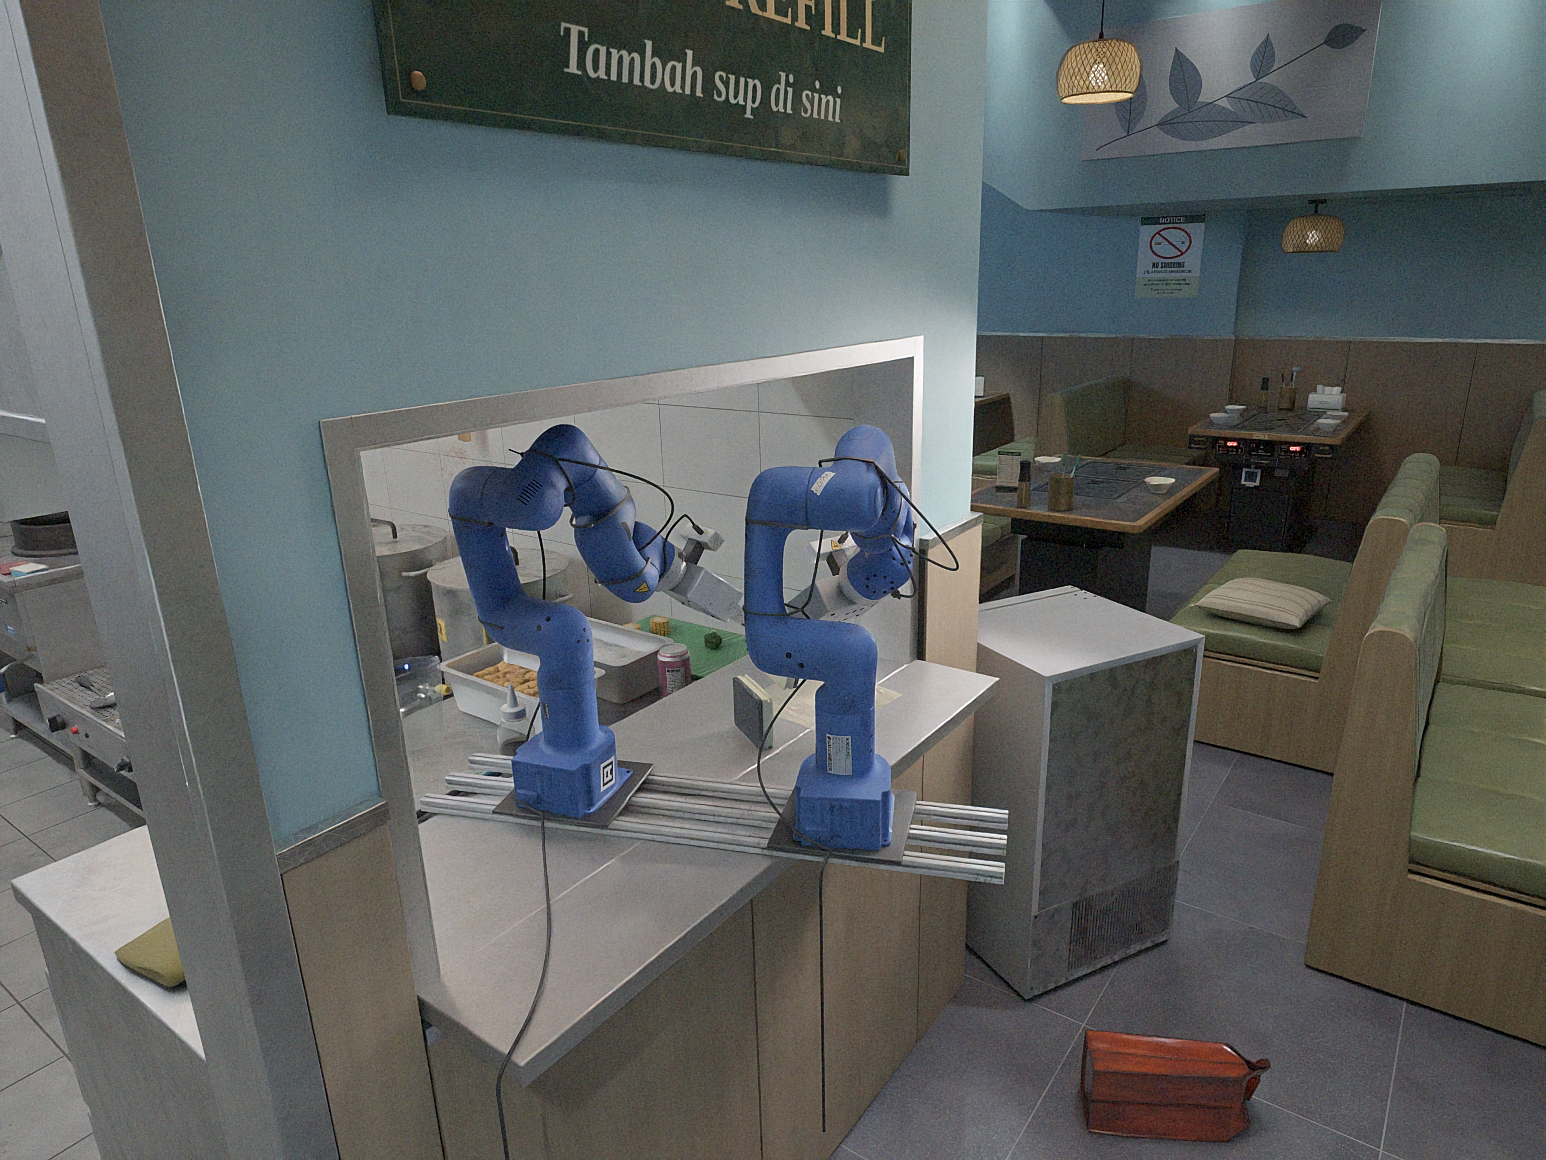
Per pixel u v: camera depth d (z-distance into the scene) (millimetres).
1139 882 2418
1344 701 3256
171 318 775
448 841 1363
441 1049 1094
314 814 944
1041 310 7280
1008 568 5280
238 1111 997
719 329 1313
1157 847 2417
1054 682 2105
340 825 944
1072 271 7075
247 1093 965
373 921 994
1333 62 4768
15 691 3911
